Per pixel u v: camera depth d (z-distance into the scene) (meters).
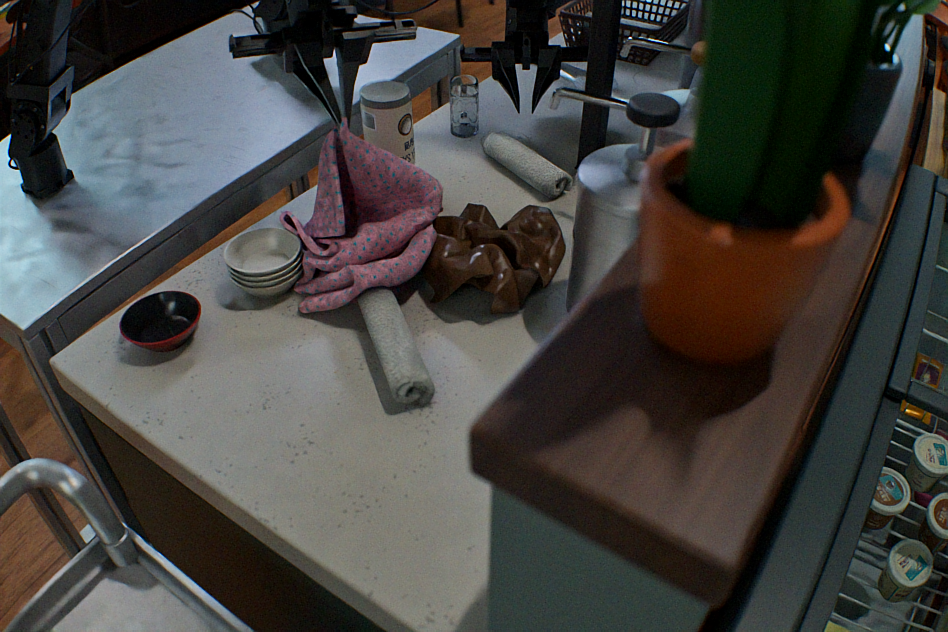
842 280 0.339
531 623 0.364
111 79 1.096
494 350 0.664
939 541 0.791
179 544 0.749
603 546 0.264
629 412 0.279
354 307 0.711
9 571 1.423
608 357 0.302
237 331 0.685
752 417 0.277
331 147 0.664
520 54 0.938
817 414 0.868
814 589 0.552
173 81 1.075
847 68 0.233
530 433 0.271
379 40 0.674
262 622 0.728
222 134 0.941
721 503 0.248
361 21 1.250
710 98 0.242
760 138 0.245
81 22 3.062
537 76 0.914
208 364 0.652
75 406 0.759
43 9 0.674
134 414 0.608
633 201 0.573
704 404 0.282
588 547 0.293
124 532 0.543
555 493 0.263
